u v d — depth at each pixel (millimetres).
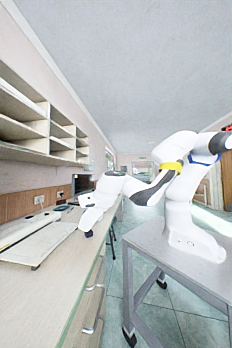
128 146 3857
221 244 442
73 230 467
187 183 422
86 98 1429
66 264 314
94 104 1551
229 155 2190
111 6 651
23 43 739
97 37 797
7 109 447
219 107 1643
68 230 466
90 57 932
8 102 405
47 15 685
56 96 1058
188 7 657
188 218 448
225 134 322
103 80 1159
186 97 1424
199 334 498
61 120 721
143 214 2007
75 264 314
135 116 1878
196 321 542
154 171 4801
